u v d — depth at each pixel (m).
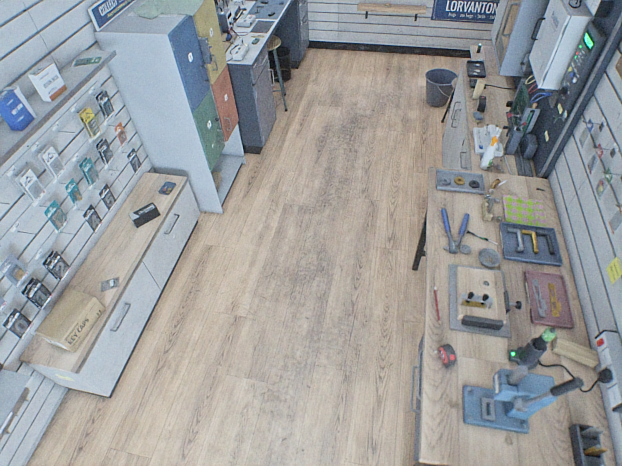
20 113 1.568
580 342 1.423
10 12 1.612
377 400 2.149
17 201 1.778
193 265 2.773
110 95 2.291
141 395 2.209
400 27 4.382
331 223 2.973
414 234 2.876
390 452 1.983
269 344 2.380
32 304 1.930
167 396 2.201
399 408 2.117
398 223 2.949
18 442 1.931
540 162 2.008
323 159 3.444
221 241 2.902
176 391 2.218
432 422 1.274
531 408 1.147
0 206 1.695
